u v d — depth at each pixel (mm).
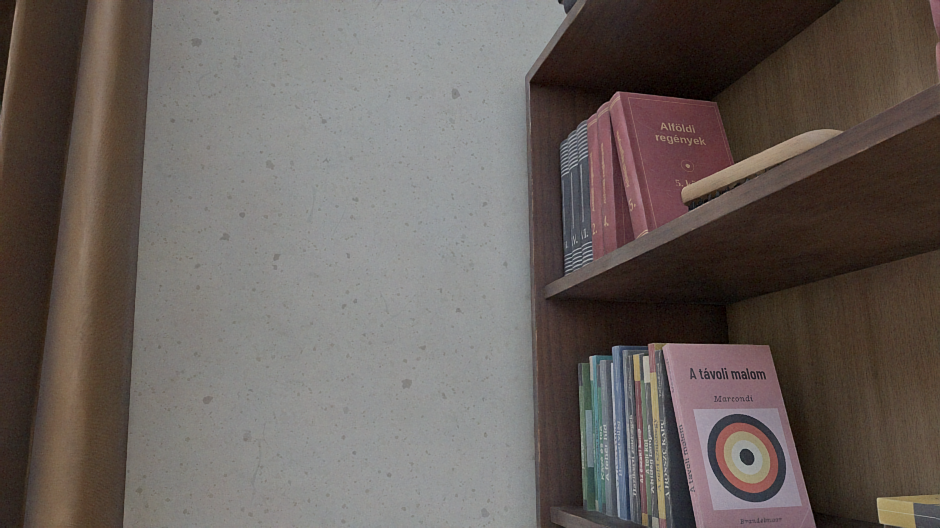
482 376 982
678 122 844
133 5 723
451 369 974
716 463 683
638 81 1042
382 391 945
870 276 782
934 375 697
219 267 927
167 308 902
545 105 1040
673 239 649
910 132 404
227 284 925
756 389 730
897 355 742
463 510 939
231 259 933
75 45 789
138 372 879
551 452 937
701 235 635
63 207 704
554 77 1028
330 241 969
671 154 818
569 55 965
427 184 1020
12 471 669
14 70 652
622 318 1000
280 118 987
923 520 442
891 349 749
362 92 1024
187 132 953
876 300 772
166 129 947
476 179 1040
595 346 982
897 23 759
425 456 942
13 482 673
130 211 707
